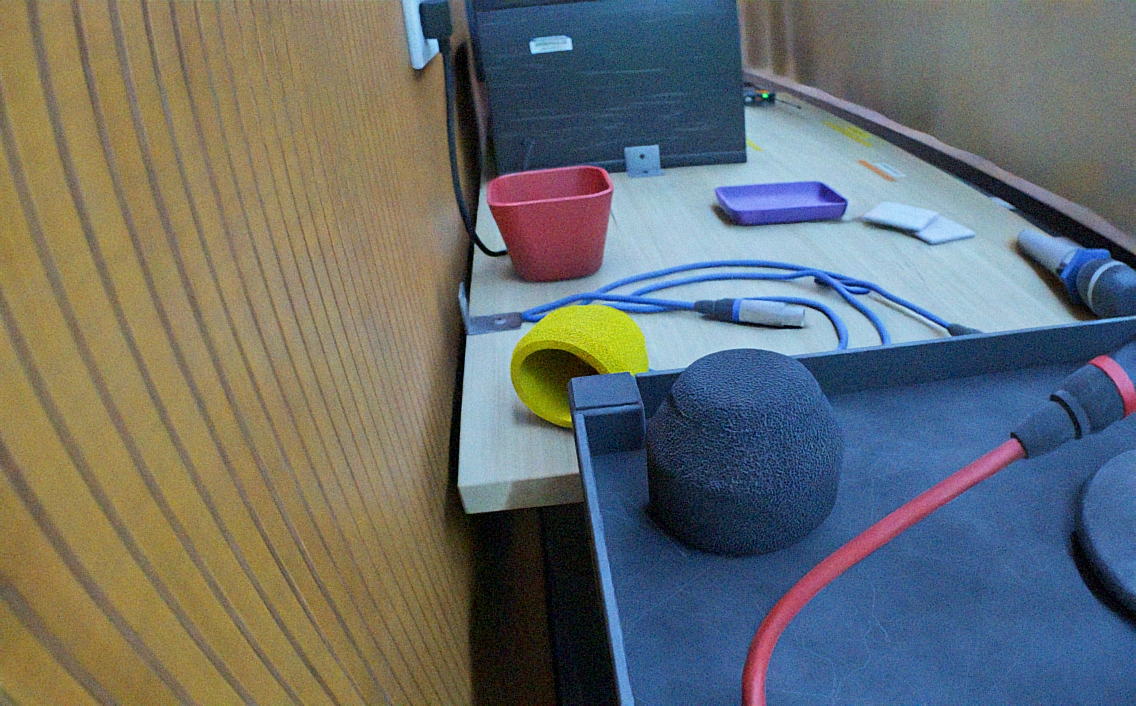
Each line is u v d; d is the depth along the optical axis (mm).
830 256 647
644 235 724
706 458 254
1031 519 266
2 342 91
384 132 420
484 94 1643
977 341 348
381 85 422
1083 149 721
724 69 853
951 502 282
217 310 176
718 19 815
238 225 194
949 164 1067
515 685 639
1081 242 795
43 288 103
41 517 95
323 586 221
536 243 612
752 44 1718
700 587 262
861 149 968
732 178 871
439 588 398
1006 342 350
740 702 216
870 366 352
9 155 92
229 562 160
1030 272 592
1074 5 637
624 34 821
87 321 116
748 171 894
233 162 192
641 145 905
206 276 171
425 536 388
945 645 222
